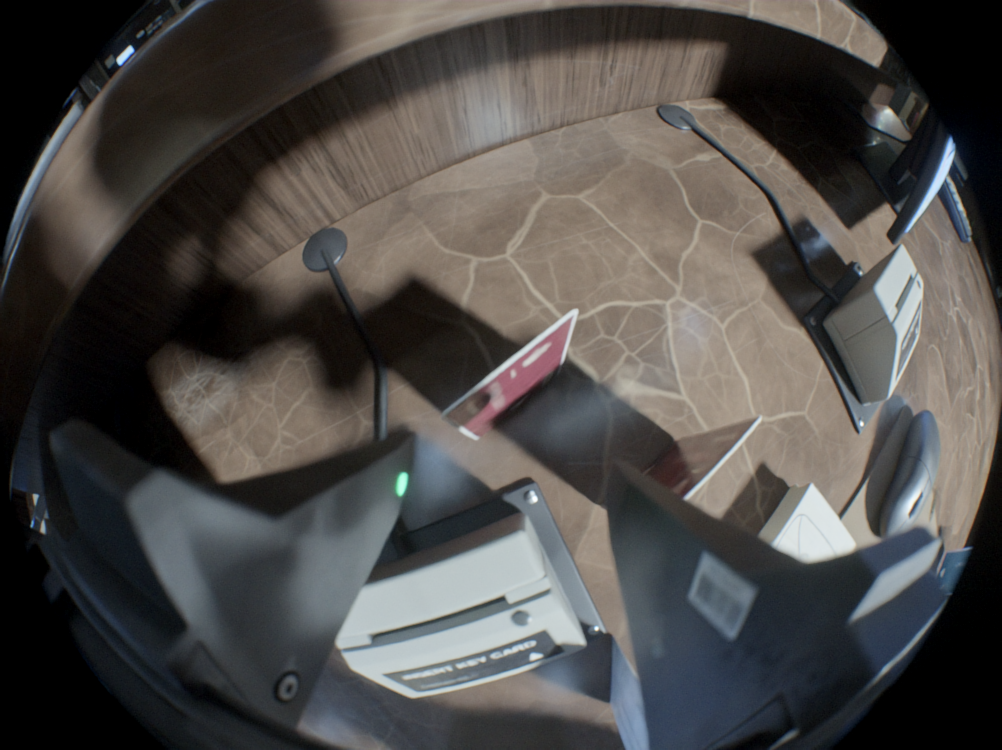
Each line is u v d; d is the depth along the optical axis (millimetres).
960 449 143
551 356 152
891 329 129
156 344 230
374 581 121
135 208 52
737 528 56
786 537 145
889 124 273
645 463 189
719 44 193
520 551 120
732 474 182
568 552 176
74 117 53
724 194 228
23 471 138
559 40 174
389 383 210
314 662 50
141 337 211
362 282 228
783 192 227
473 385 206
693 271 214
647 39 185
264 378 217
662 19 166
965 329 173
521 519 150
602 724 147
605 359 204
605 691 154
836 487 170
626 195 231
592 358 205
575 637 126
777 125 250
